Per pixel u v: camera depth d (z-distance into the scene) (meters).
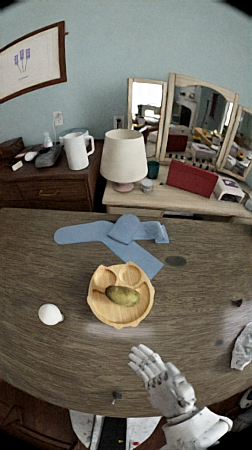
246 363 0.200
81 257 0.528
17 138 0.875
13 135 0.929
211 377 0.226
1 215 0.664
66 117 0.855
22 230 0.602
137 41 0.425
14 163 0.717
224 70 0.444
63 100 0.755
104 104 0.785
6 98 0.649
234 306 0.379
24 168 0.732
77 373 0.269
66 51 0.470
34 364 0.265
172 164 0.759
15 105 0.730
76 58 0.522
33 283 0.452
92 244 0.564
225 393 0.157
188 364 0.278
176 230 0.605
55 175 0.662
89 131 0.939
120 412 0.175
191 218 1.107
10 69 0.472
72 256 0.529
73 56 0.508
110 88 0.697
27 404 0.366
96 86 0.688
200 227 0.614
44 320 0.291
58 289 0.446
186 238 0.578
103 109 0.812
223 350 0.283
